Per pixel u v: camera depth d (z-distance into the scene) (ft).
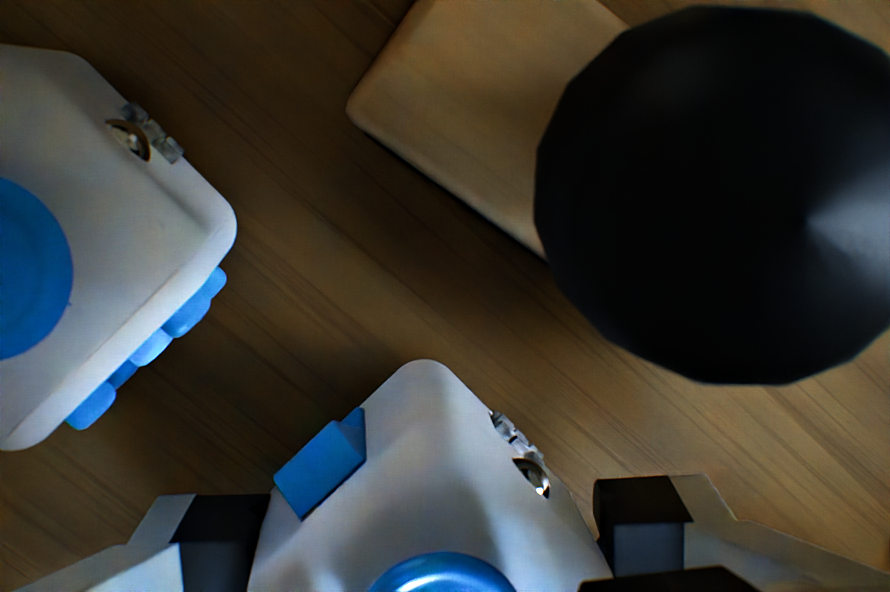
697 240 0.232
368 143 0.448
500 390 0.475
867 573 0.343
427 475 0.365
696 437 0.488
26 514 0.466
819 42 0.234
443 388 0.413
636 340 0.252
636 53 0.250
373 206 0.454
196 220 0.358
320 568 0.368
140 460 0.466
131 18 0.430
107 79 0.434
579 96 0.263
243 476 0.472
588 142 0.246
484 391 0.474
